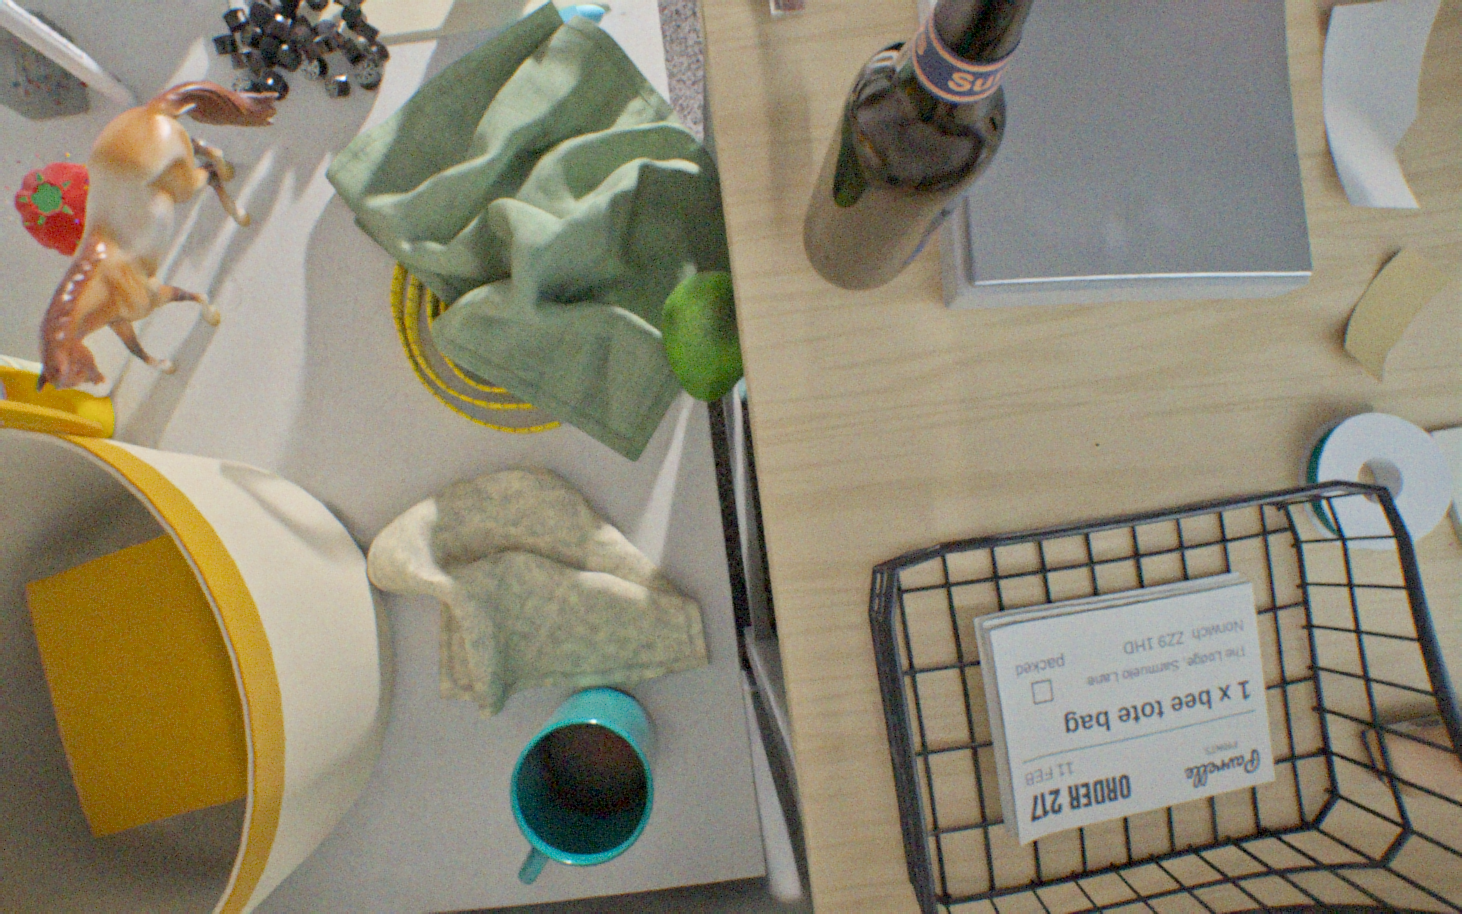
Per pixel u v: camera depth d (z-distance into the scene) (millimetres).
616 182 537
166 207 472
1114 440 424
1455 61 436
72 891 472
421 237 539
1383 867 376
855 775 415
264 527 441
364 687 492
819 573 421
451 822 550
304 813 419
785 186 432
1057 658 409
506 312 490
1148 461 424
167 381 568
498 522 540
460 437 565
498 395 567
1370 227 431
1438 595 419
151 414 567
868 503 423
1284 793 413
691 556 560
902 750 349
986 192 391
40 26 504
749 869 548
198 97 485
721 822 550
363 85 573
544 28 555
